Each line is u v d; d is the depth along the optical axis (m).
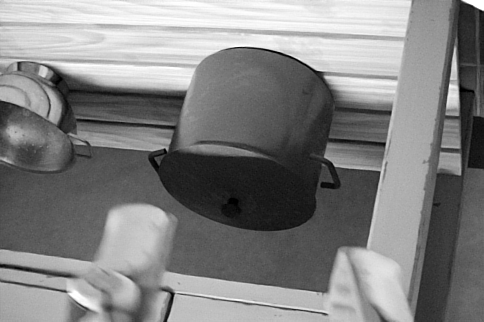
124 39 1.483
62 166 1.663
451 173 1.590
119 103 1.656
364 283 0.182
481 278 1.562
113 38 1.488
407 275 0.985
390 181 1.054
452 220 1.545
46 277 1.084
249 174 1.346
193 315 1.021
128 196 1.821
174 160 1.378
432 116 1.091
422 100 1.107
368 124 1.524
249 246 1.699
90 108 1.695
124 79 1.584
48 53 1.570
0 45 1.584
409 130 1.087
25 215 1.851
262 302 1.012
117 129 1.737
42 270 1.098
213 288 1.035
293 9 1.321
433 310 1.463
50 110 1.533
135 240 0.178
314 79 1.423
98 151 1.901
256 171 1.337
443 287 1.481
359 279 0.185
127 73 1.566
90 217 1.813
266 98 1.366
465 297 1.550
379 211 1.036
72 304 0.156
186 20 1.403
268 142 1.333
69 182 1.873
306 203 1.394
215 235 1.728
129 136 1.749
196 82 1.439
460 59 1.616
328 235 1.676
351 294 0.183
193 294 1.037
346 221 1.684
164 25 1.426
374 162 1.620
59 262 1.099
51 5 1.449
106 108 1.681
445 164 1.570
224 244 1.713
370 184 1.716
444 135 1.498
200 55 1.472
